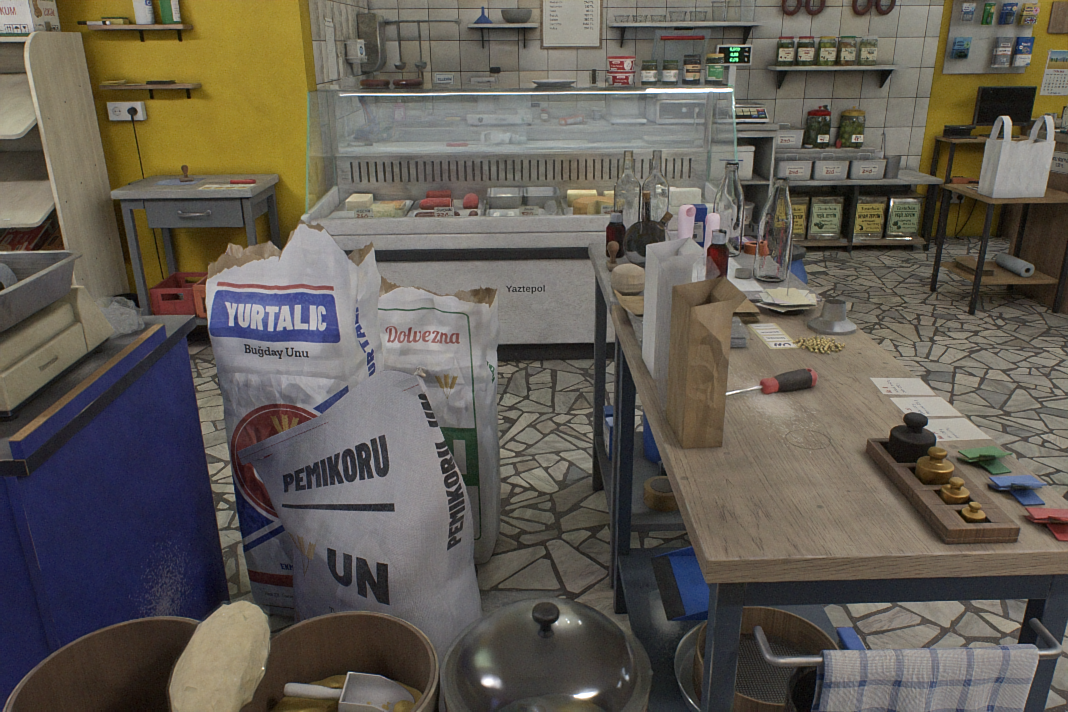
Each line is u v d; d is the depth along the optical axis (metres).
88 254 3.621
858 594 1.015
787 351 1.609
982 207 6.135
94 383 1.412
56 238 3.692
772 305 1.815
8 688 1.362
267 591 2.116
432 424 1.427
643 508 2.245
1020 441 3.041
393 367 2.157
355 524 1.528
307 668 1.286
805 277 3.833
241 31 3.767
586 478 2.808
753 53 5.700
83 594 1.402
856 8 5.578
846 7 5.615
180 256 4.121
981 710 0.999
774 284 2.051
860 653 0.975
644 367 1.536
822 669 1.000
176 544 1.783
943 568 0.982
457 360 2.129
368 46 5.163
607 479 2.395
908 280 5.081
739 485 1.126
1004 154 4.182
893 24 5.663
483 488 2.252
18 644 1.333
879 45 5.708
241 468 1.994
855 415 1.333
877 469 1.165
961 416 1.327
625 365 1.897
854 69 5.551
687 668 1.697
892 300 4.694
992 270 4.496
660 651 1.748
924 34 5.693
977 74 5.800
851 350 1.612
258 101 3.875
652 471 2.438
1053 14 5.665
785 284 2.051
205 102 3.869
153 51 3.784
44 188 3.478
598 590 2.233
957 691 0.983
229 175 3.954
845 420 1.316
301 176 4.003
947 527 0.986
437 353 2.126
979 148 5.982
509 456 2.959
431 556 1.459
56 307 1.488
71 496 1.370
